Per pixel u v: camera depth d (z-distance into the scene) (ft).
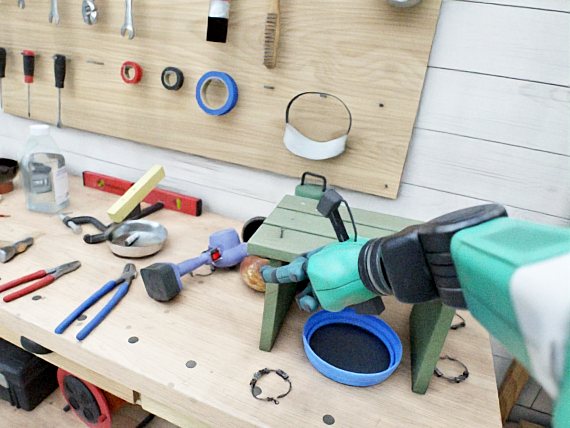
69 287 2.628
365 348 2.378
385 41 2.847
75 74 4.000
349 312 2.598
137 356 2.141
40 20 3.935
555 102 2.640
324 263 1.324
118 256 3.059
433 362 2.008
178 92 3.625
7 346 4.041
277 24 2.955
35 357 3.959
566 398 0.405
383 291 1.228
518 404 3.510
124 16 3.563
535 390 3.397
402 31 2.783
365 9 2.822
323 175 3.380
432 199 3.180
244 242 3.157
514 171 2.885
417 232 1.121
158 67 3.613
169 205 3.956
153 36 3.524
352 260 1.285
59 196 3.606
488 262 0.671
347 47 2.958
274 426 1.836
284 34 3.096
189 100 3.611
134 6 3.491
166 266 2.496
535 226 0.749
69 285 2.648
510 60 2.657
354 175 3.279
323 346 2.362
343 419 1.911
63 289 2.600
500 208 0.982
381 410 1.983
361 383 2.100
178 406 2.015
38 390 4.031
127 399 2.499
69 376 3.629
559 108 2.643
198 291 2.759
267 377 2.110
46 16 3.890
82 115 4.150
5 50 4.141
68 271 2.769
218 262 2.924
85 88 4.013
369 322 2.555
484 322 0.773
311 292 1.497
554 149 2.738
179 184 4.071
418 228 1.150
